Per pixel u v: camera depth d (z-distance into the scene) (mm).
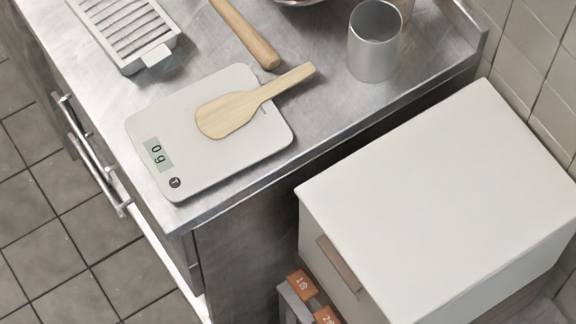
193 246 1684
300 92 1677
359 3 1751
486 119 1630
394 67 1683
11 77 2682
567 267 1866
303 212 1622
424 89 1705
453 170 1592
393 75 1690
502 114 1634
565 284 1910
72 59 1708
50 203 2527
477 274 1518
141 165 1622
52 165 2570
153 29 1724
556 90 1581
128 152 1632
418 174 1590
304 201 1573
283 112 1661
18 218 2509
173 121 1635
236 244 1775
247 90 1659
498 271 1540
